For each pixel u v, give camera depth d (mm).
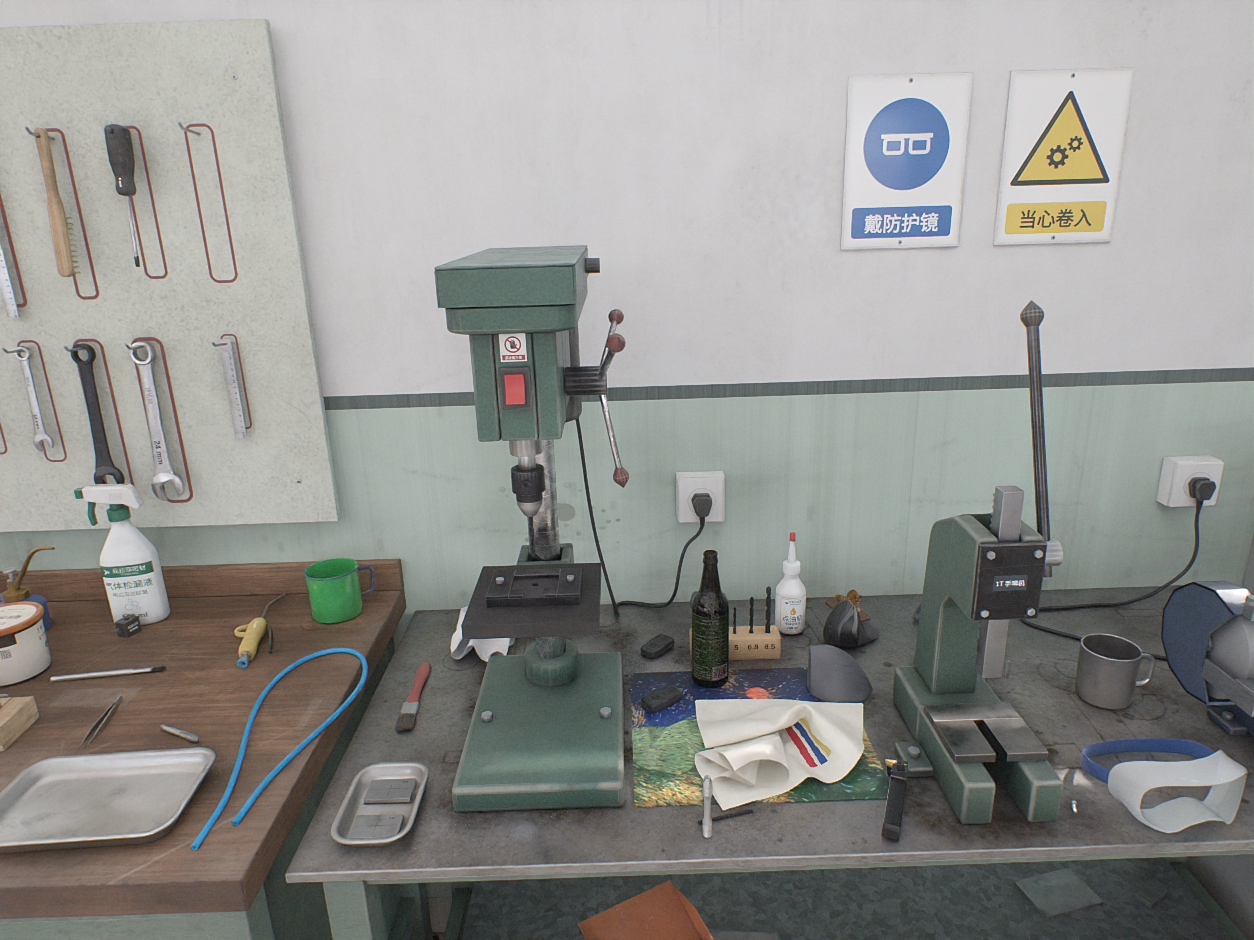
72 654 1368
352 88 1314
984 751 1028
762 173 1361
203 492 1479
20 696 1251
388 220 1376
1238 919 1637
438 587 1581
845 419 1491
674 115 1332
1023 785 1015
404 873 966
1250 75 1326
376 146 1340
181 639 1406
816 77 1318
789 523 1551
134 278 1364
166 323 1387
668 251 1397
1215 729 1170
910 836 992
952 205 1375
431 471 1510
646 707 1247
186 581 1549
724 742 1137
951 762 1032
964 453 1514
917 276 1415
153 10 1276
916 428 1498
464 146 1342
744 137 1344
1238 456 1523
